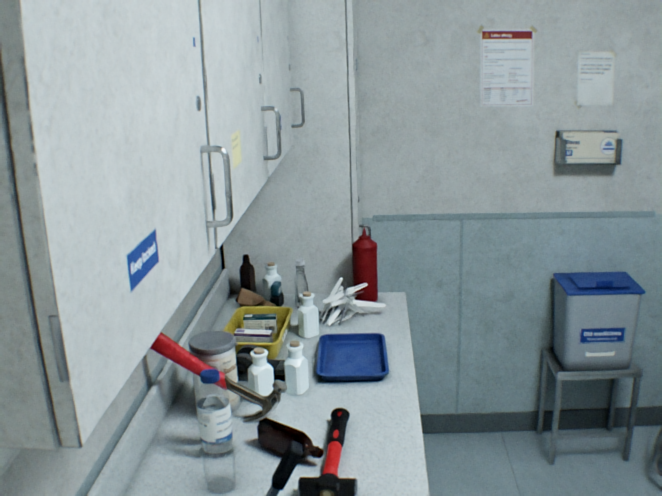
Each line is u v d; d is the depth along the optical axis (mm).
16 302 536
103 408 626
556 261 2940
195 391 1632
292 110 2236
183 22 916
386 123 2813
